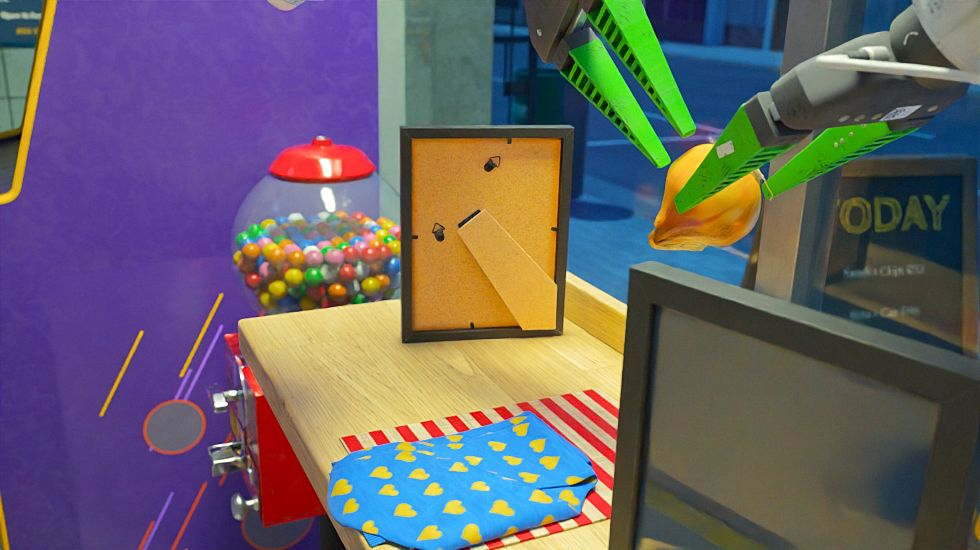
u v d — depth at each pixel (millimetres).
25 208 1223
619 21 614
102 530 1404
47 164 1219
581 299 968
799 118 475
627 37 614
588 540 601
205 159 1309
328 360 875
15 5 2745
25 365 1283
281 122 1341
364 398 797
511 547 591
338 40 1343
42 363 1292
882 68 427
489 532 589
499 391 819
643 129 668
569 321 995
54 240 1251
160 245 1317
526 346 923
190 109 1279
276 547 1551
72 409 1329
